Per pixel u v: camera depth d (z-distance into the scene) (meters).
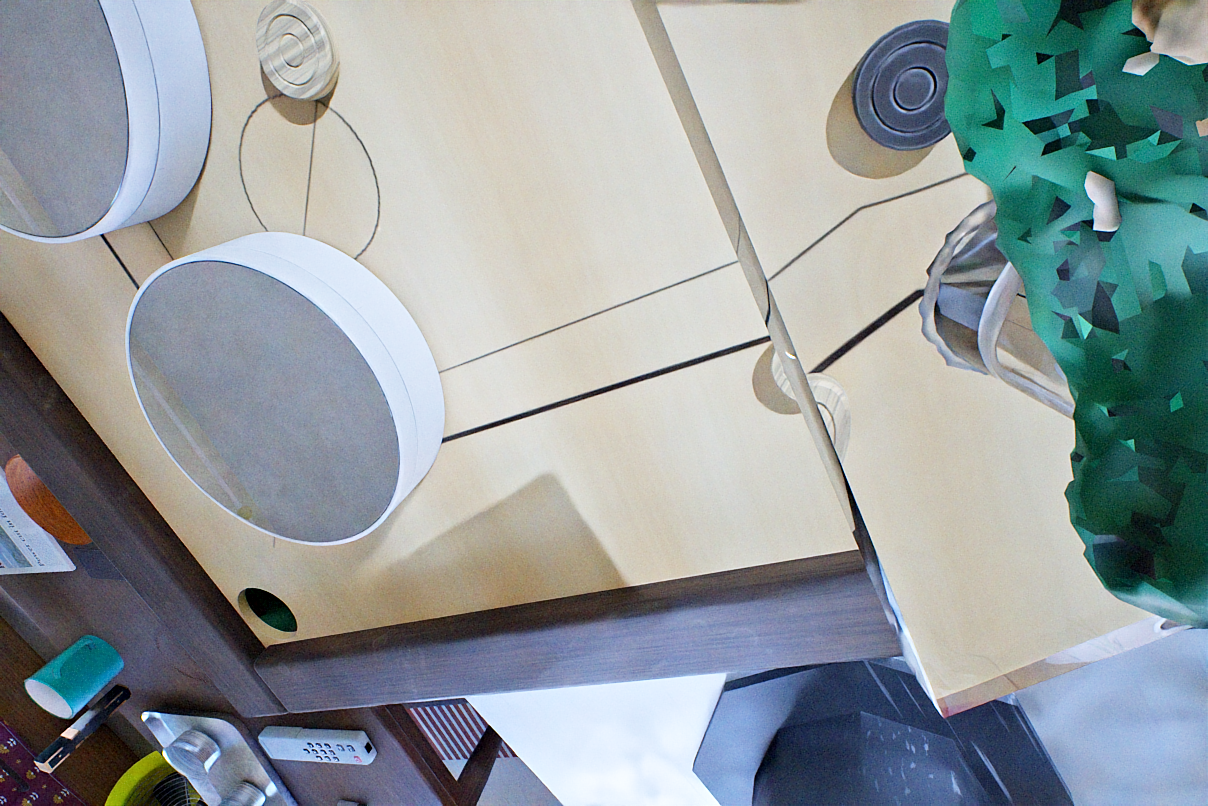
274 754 1.031
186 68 0.262
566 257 0.272
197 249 0.322
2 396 0.392
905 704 0.399
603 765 0.530
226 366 0.299
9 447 0.855
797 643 0.318
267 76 0.269
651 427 0.301
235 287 0.275
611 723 0.500
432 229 0.282
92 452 0.410
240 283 0.274
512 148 0.256
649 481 0.317
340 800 1.091
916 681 0.388
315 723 0.994
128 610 0.979
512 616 0.378
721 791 0.491
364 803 1.081
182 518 0.434
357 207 0.287
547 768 0.554
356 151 0.274
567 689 0.494
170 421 0.328
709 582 0.328
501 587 0.383
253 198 0.299
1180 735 0.366
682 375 0.284
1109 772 0.393
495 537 0.364
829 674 0.403
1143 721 0.369
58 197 0.277
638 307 0.274
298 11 0.245
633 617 0.340
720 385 0.282
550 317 0.288
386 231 0.289
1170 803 0.392
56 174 0.272
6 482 0.887
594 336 0.286
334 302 0.273
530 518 0.350
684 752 0.493
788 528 0.308
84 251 0.342
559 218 0.265
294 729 1.007
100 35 0.236
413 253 0.290
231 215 0.307
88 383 0.393
